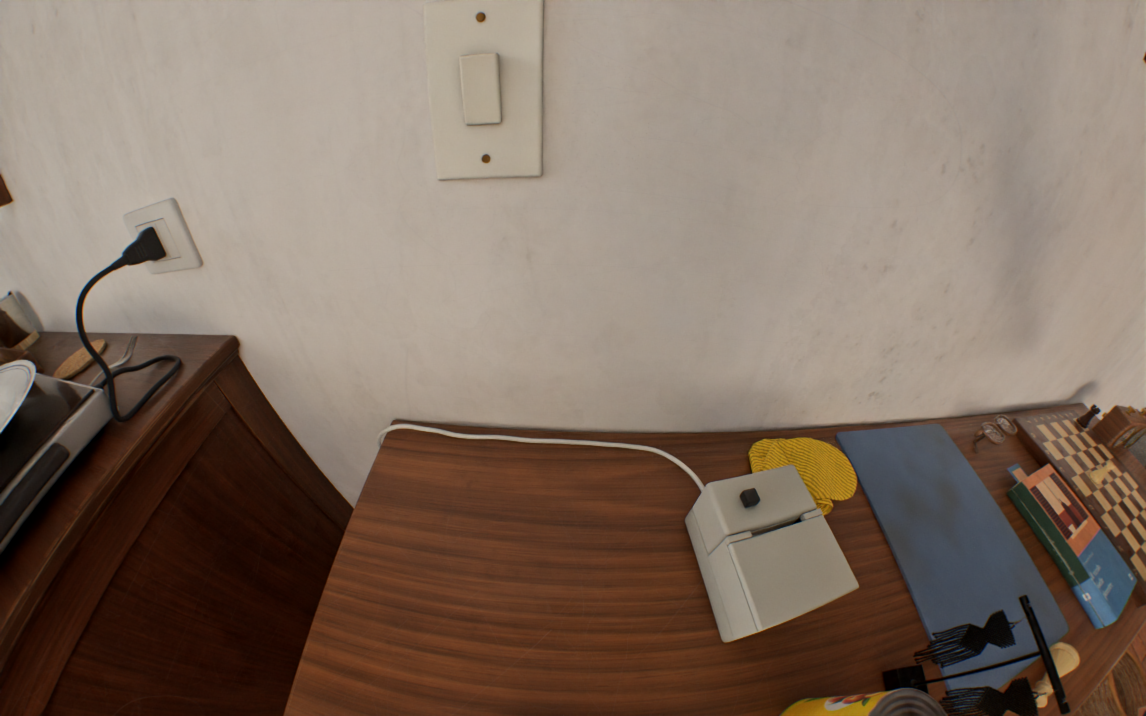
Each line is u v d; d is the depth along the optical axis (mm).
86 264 224
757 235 239
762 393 348
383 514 286
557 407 362
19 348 232
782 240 240
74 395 147
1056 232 187
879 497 294
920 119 163
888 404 365
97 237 205
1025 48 101
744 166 207
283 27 136
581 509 308
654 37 159
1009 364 318
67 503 113
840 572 183
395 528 277
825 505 295
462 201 229
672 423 378
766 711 163
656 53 166
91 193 172
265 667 283
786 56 157
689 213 233
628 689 187
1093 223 166
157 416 201
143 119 147
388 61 164
